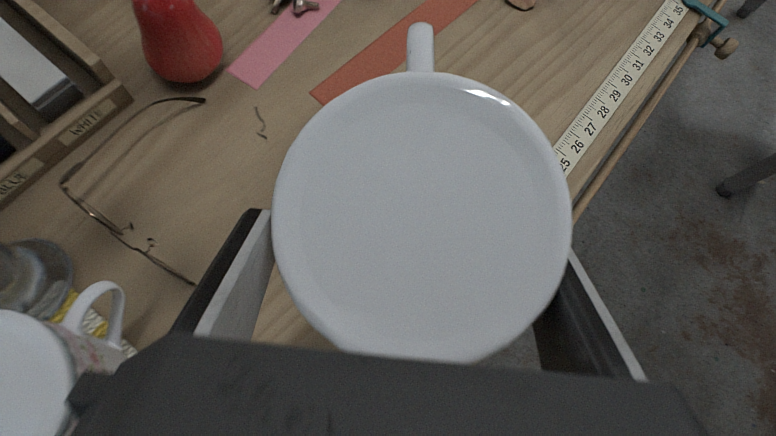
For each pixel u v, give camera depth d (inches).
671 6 18.89
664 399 2.99
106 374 3.17
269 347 2.95
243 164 14.74
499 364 44.35
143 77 15.42
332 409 2.66
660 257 49.78
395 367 2.95
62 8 16.03
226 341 2.95
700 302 48.51
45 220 13.53
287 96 15.72
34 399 7.95
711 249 50.73
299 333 13.20
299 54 16.33
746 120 57.29
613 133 16.55
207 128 15.03
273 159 14.90
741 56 60.85
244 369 2.80
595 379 3.06
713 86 58.56
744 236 51.71
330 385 2.79
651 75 17.64
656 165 53.64
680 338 46.98
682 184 53.14
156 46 13.60
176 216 13.97
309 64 16.23
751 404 45.42
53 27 13.48
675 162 54.06
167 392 2.62
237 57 16.04
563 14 18.21
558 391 2.95
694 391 45.31
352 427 2.59
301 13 16.93
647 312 47.56
